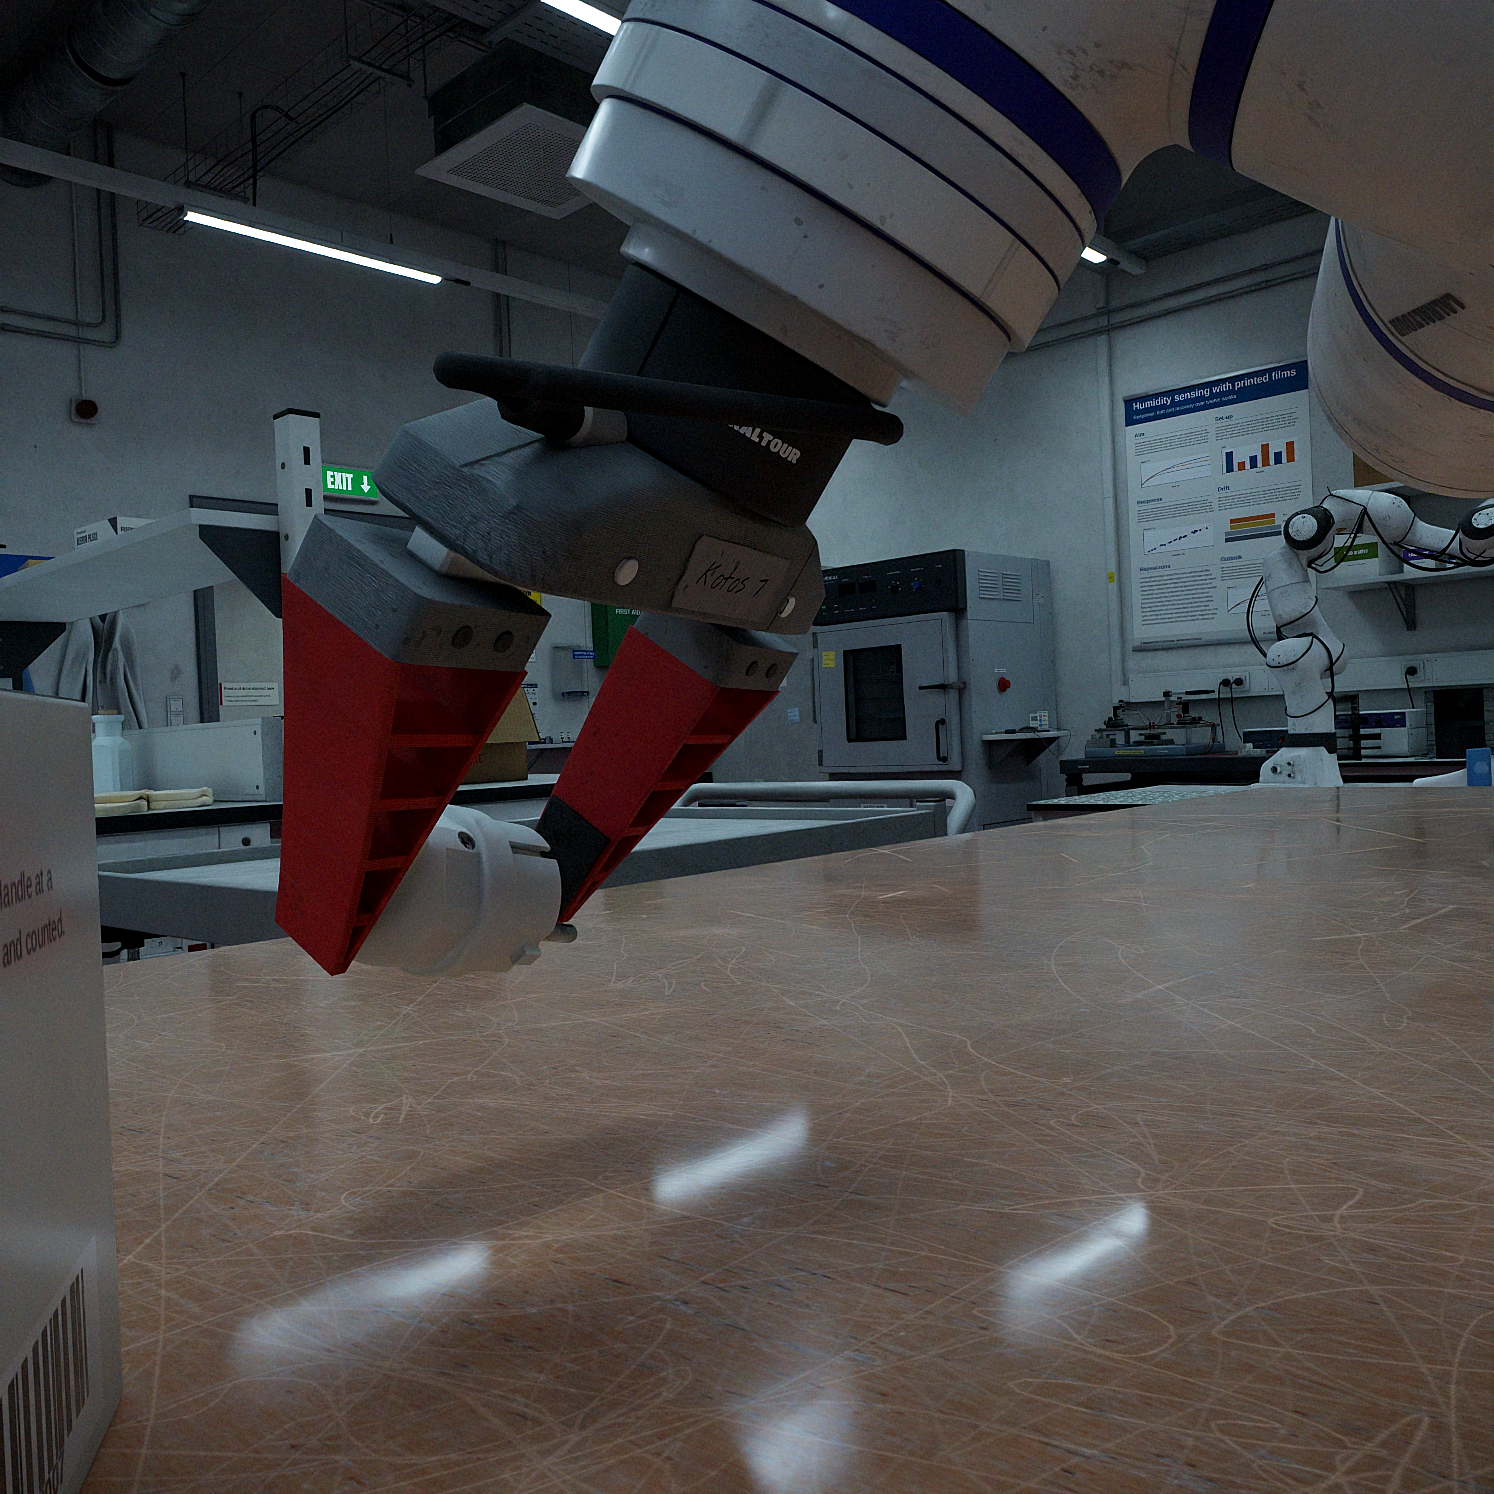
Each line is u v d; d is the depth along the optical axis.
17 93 5.059
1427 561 4.977
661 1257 0.248
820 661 6.284
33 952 0.165
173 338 5.912
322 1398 0.200
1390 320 0.274
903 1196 0.274
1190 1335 0.207
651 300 0.244
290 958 0.633
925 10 0.203
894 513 7.027
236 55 5.201
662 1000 0.490
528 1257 0.251
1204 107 0.219
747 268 0.218
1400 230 0.219
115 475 5.709
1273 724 5.641
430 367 6.901
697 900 0.784
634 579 0.241
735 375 0.240
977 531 6.662
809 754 6.642
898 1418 0.186
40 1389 0.160
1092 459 6.197
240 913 0.905
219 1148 0.330
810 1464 0.176
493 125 4.418
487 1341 0.216
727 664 0.313
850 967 0.541
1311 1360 0.197
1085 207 0.233
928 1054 0.392
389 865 0.250
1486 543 3.125
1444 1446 0.173
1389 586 5.085
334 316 6.501
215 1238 0.268
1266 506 5.625
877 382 0.250
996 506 6.578
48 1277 0.165
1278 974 0.486
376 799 0.231
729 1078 0.375
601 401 0.207
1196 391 5.825
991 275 0.225
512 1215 0.274
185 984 0.573
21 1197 0.156
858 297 0.220
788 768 6.747
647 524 0.234
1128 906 0.678
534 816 1.750
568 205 5.105
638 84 0.222
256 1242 0.265
